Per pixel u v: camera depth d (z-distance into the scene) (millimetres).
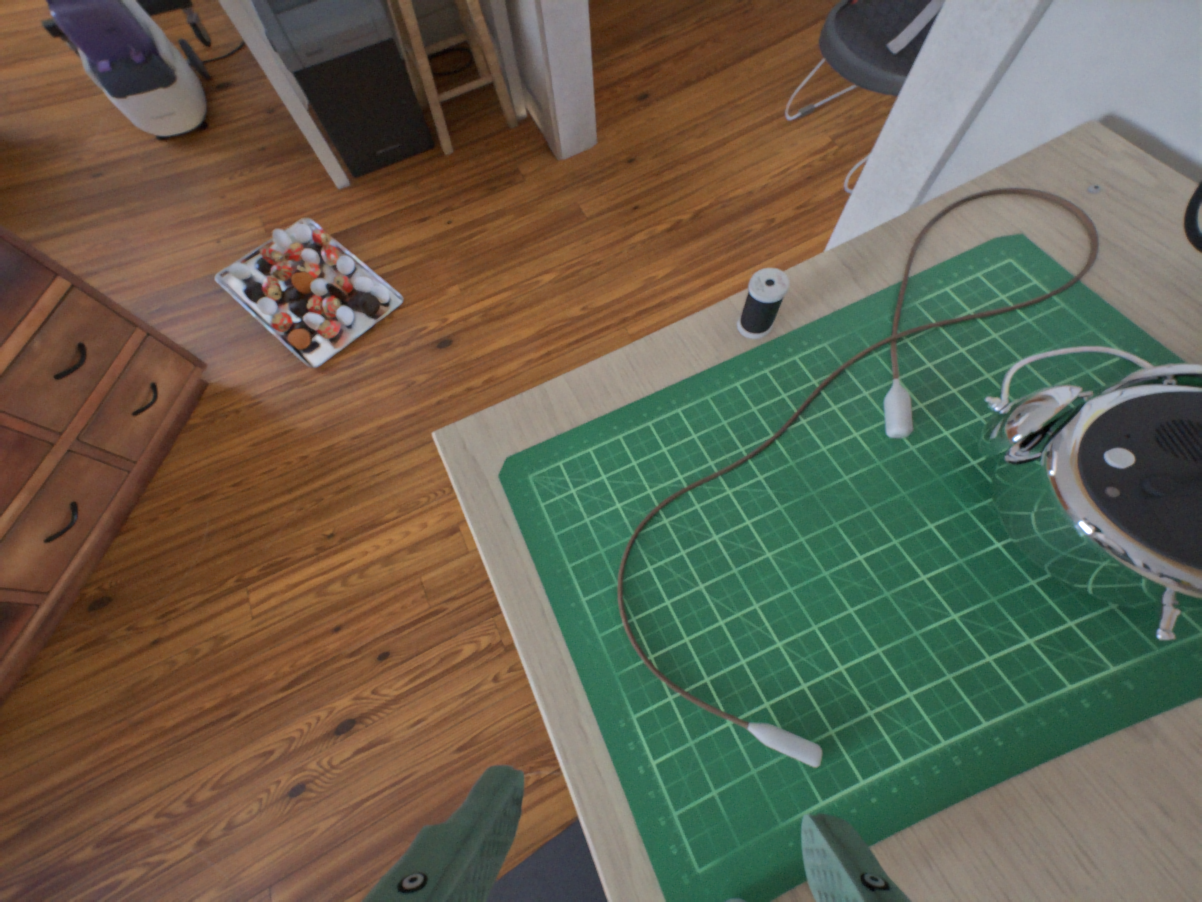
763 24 1895
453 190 1725
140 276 1657
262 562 1273
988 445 311
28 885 1069
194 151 1858
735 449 357
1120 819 271
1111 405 285
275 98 1941
